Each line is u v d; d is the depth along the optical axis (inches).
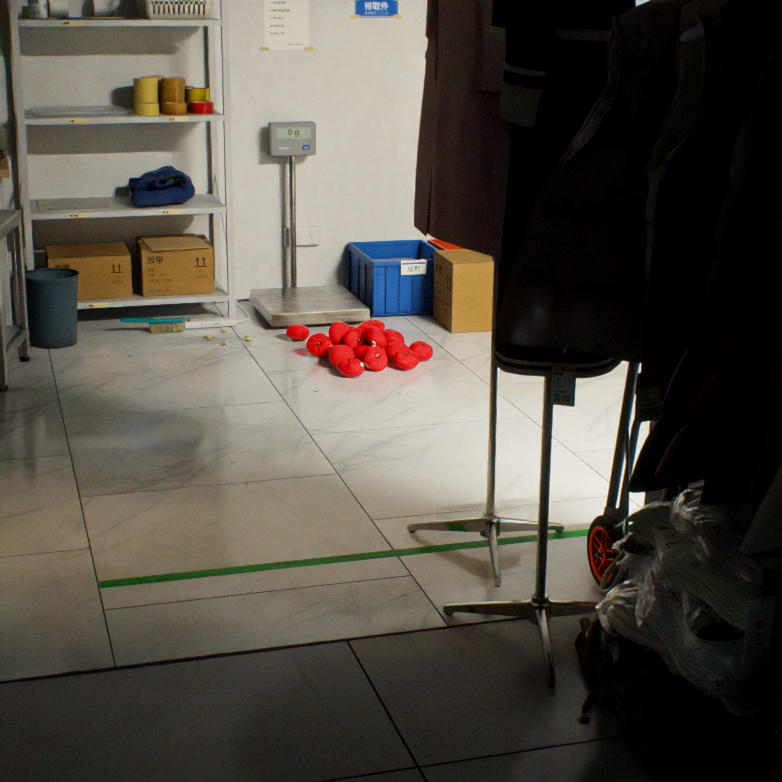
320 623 134.95
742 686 89.76
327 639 131.75
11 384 210.84
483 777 109.49
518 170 117.88
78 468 175.91
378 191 267.89
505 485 171.46
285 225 264.65
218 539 154.51
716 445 74.81
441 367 221.93
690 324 86.62
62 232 253.45
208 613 136.82
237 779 108.92
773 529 70.90
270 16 252.99
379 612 137.36
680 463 74.60
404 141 266.57
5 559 148.80
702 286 86.17
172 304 261.61
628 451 139.66
